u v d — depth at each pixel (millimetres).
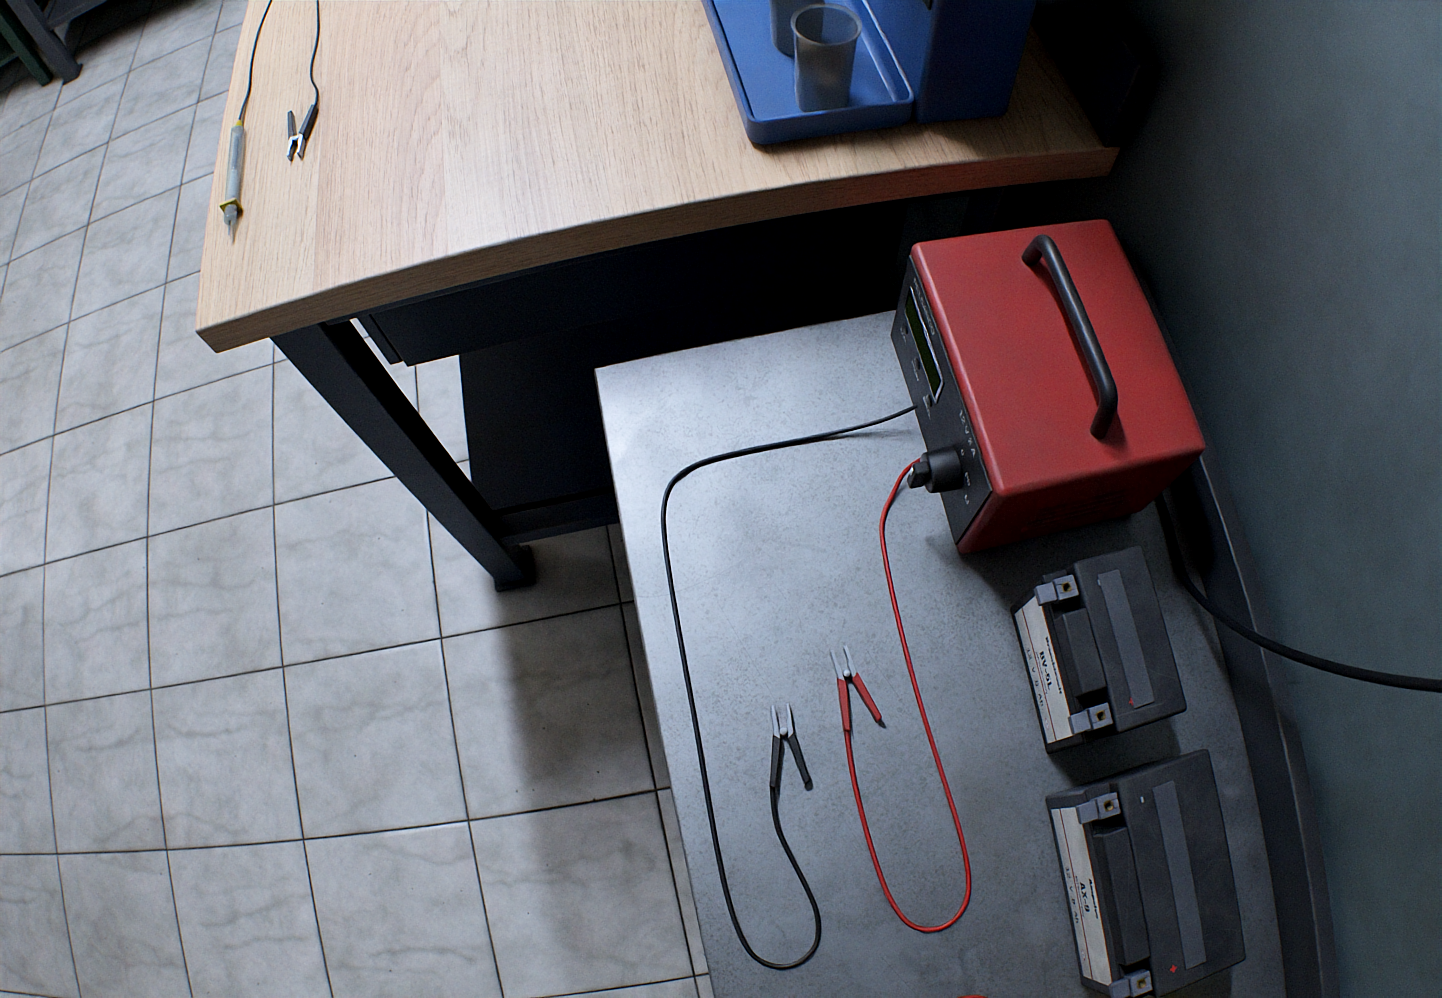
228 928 1325
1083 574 555
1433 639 410
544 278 999
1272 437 568
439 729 1429
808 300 1414
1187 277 637
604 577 1497
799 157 656
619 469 711
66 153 1989
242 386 1667
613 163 664
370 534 1546
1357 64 366
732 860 611
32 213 1924
